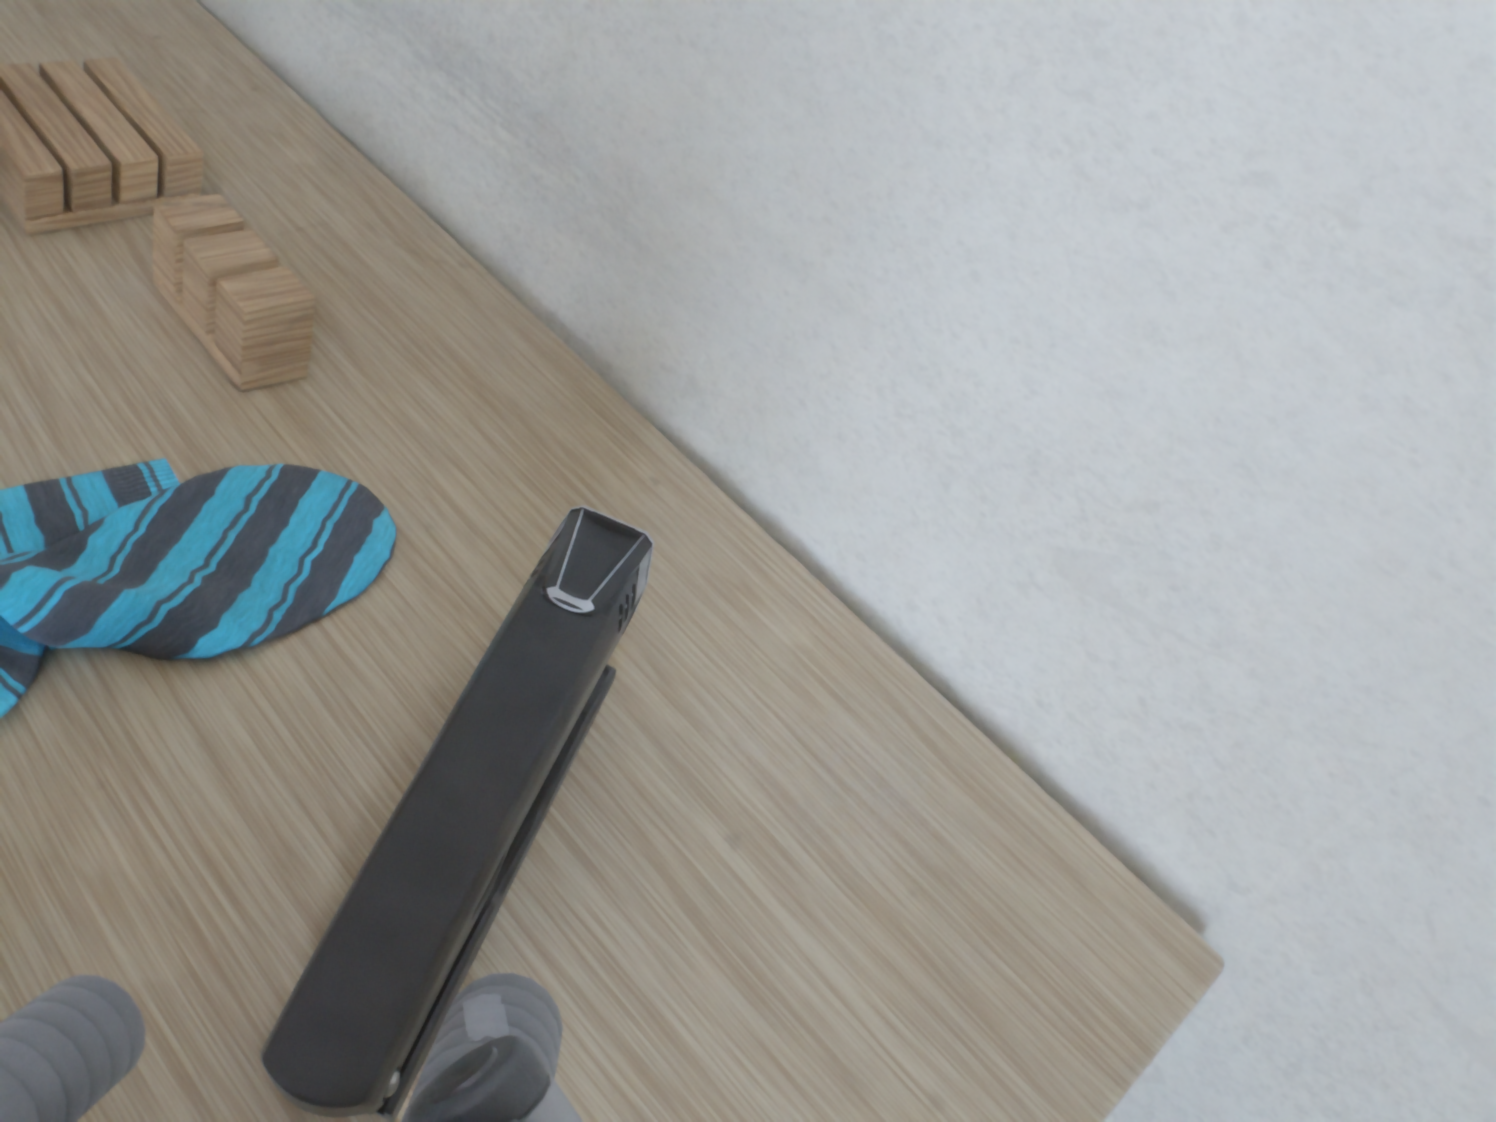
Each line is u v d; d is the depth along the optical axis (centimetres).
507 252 58.6
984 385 41.9
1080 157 36.8
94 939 28.7
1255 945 41.5
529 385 51.6
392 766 35.4
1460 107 28.9
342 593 39.2
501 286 56.6
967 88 38.7
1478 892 35.1
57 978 27.6
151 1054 27.2
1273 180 33.0
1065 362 39.5
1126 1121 48.5
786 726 41.8
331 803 33.9
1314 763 37.8
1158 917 40.9
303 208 56.1
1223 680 39.2
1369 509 34.1
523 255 57.8
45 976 27.5
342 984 25.6
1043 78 36.8
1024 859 40.9
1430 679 34.3
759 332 48.6
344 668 37.5
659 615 43.8
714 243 48.7
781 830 38.4
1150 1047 36.8
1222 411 36.3
